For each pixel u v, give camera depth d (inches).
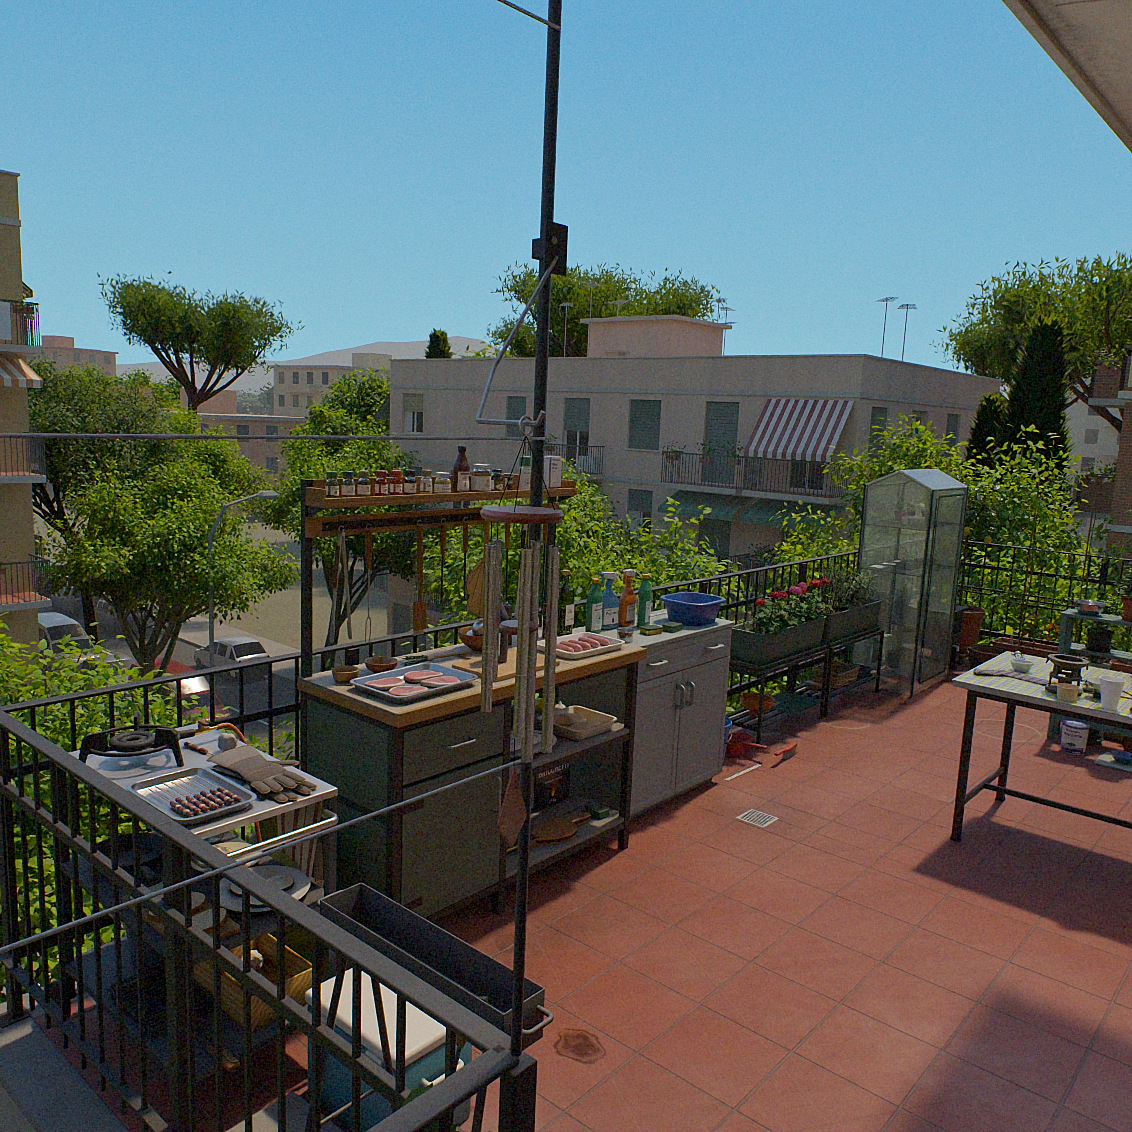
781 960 129.31
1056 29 105.12
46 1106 96.94
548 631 37.35
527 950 129.03
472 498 143.00
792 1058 109.33
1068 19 102.49
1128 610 217.56
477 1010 67.02
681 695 174.45
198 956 90.80
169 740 104.62
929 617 269.30
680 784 180.97
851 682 252.47
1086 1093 105.63
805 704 231.07
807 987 123.34
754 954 130.49
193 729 111.01
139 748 103.89
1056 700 155.12
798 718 237.18
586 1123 97.85
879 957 131.10
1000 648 279.48
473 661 139.58
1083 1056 112.03
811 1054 110.18
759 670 213.49
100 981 89.84
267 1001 68.40
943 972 128.13
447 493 139.08
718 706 188.03
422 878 124.88
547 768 141.92
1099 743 226.84
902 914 143.06
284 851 110.07
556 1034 111.75
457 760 126.87
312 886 104.80
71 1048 105.71
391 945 73.15
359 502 127.24
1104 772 208.15
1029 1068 109.40
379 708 118.69
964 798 168.77
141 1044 84.16
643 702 167.67
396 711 117.35
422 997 56.53
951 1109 102.20
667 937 133.82
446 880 128.39
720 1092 103.26
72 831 90.35
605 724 153.91
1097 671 175.82
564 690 173.20
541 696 169.81
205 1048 95.92
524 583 35.83
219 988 73.78
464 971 74.20
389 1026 93.63
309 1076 99.53
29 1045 105.90
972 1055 111.25
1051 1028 117.00
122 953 112.10
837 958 130.39
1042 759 214.80
